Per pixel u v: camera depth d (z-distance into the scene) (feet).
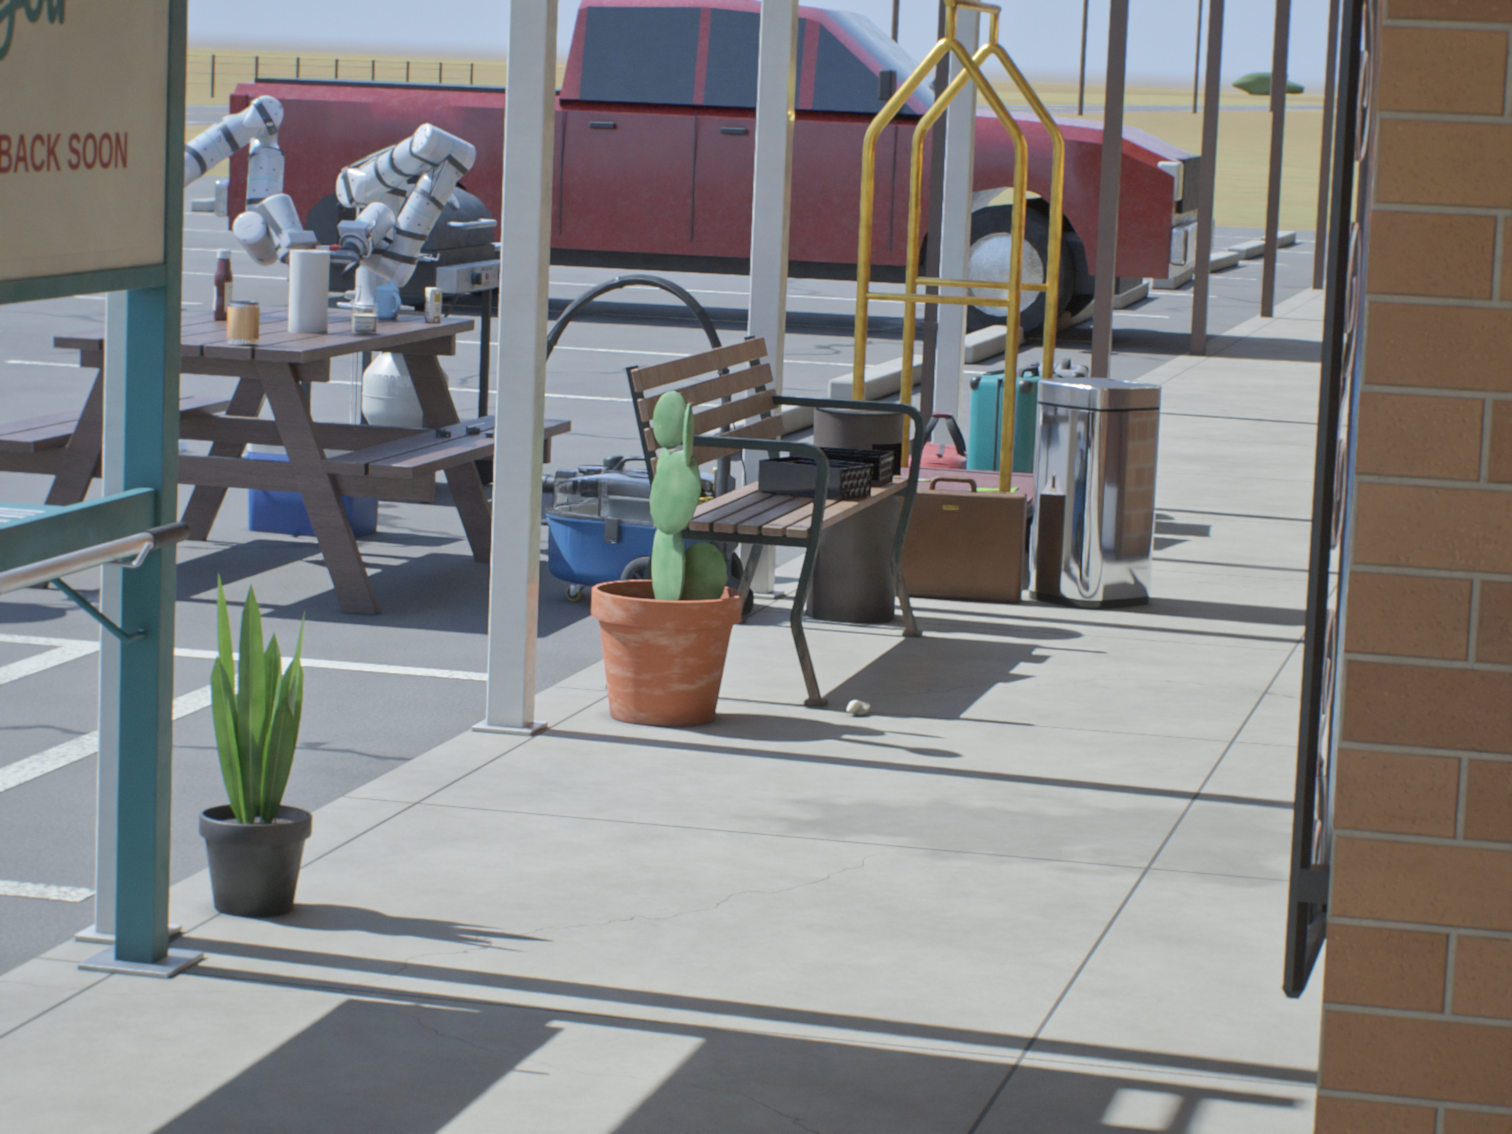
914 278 39.763
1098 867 23.851
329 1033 19.048
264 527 38.583
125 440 19.862
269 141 37.027
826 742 27.888
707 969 20.733
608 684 28.477
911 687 30.547
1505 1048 10.250
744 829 24.582
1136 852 24.364
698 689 28.262
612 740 27.605
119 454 20.445
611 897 22.420
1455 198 10.011
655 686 28.164
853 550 33.874
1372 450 10.142
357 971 20.357
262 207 36.375
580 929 21.561
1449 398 10.078
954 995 20.377
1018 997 20.391
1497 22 9.931
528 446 27.454
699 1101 18.083
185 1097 17.778
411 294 41.360
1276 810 25.977
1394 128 10.027
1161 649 33.160
